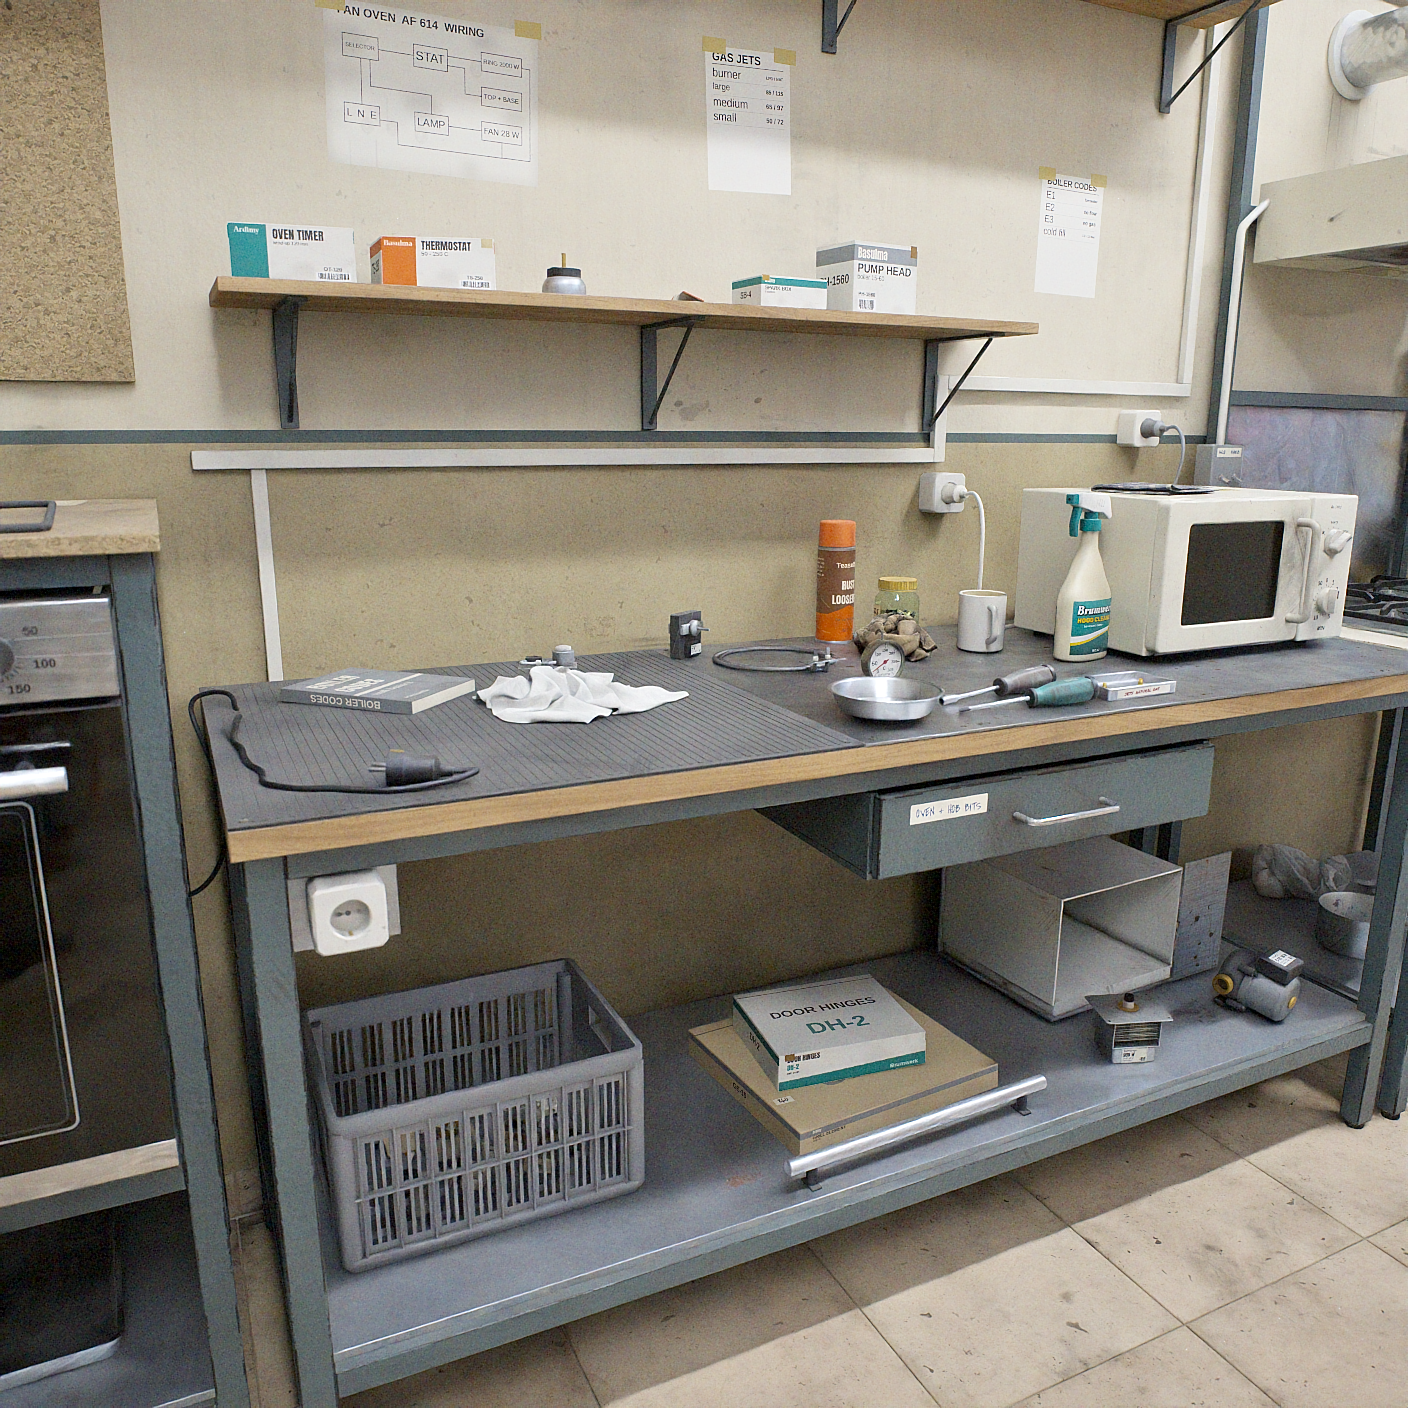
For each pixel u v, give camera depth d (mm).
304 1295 1212
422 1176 1399
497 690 1504
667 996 2099
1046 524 1988
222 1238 1226
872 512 2067
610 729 1406
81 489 1511
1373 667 1810
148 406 1525
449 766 1178
